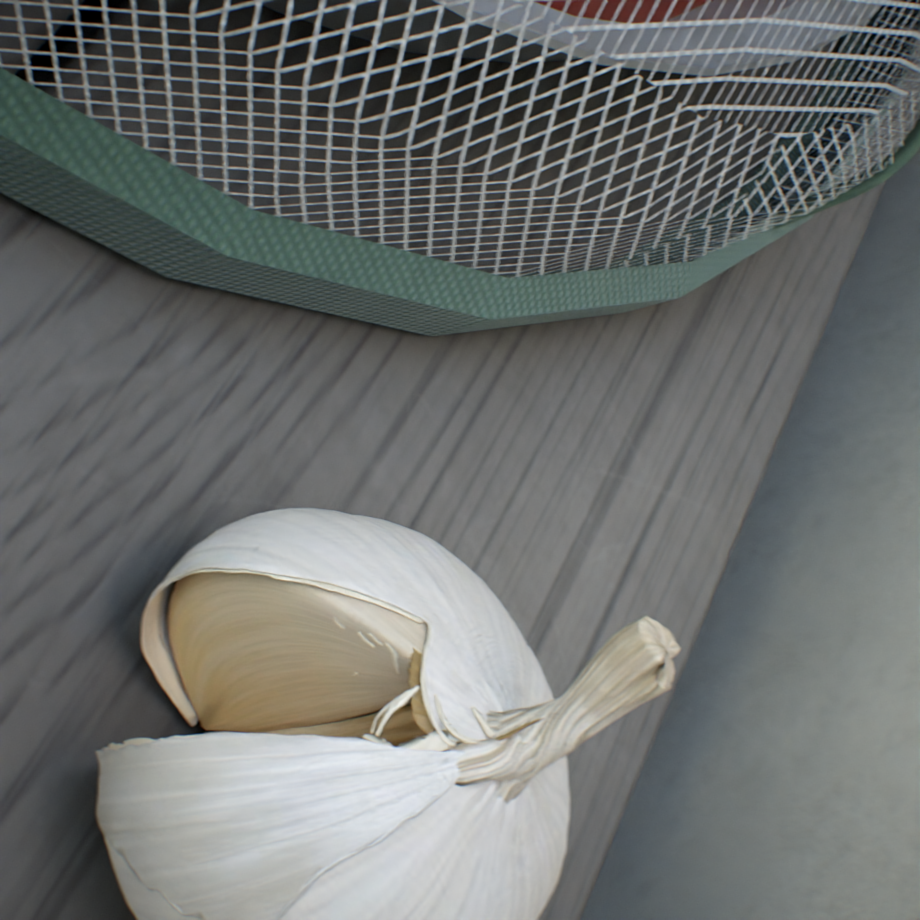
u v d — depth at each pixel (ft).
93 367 0.814
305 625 0.751
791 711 1.151
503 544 0.998
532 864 0.753
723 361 1.188
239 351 0.880
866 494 1.270
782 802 1.098
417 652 0.737
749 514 1.323
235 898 0.698
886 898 1.004
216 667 0.787
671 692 1.088
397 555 0.767
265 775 0.697
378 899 0.707
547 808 0.763
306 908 0.700
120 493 0.813
